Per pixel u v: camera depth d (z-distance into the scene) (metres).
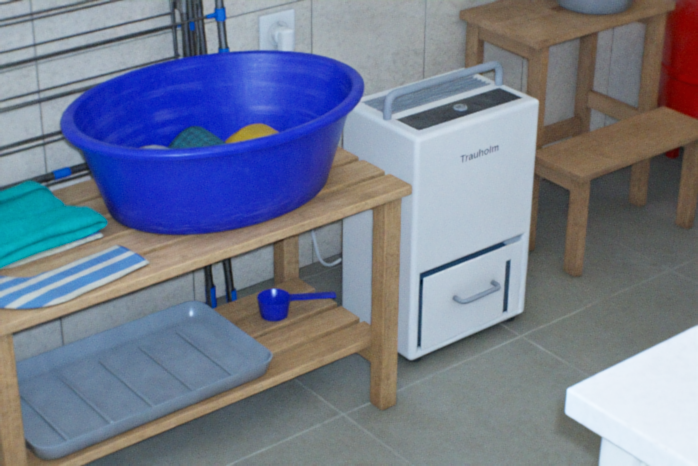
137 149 2.208
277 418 2.669
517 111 2.740
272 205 2.358
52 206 2.387
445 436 2.623
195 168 2.241
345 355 2.626
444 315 2.823
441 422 2.662
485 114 2.701
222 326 2.648
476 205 2.766
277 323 2.695
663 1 3.238
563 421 2.667
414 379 2.788
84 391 2.483
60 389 2.487
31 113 2.609
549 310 3.021
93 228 2.314
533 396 2.739
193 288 3.004
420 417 2.675
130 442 2.380
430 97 2.768
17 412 2.167
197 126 2.531
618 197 3.498
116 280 2.200
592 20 3.119
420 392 2.748
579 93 3.501
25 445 2.201
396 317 2.620
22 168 2.640
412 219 2.680
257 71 2.590
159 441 2.602
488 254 2.837
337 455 2.570
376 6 3.030
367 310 2.882
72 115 2.326
